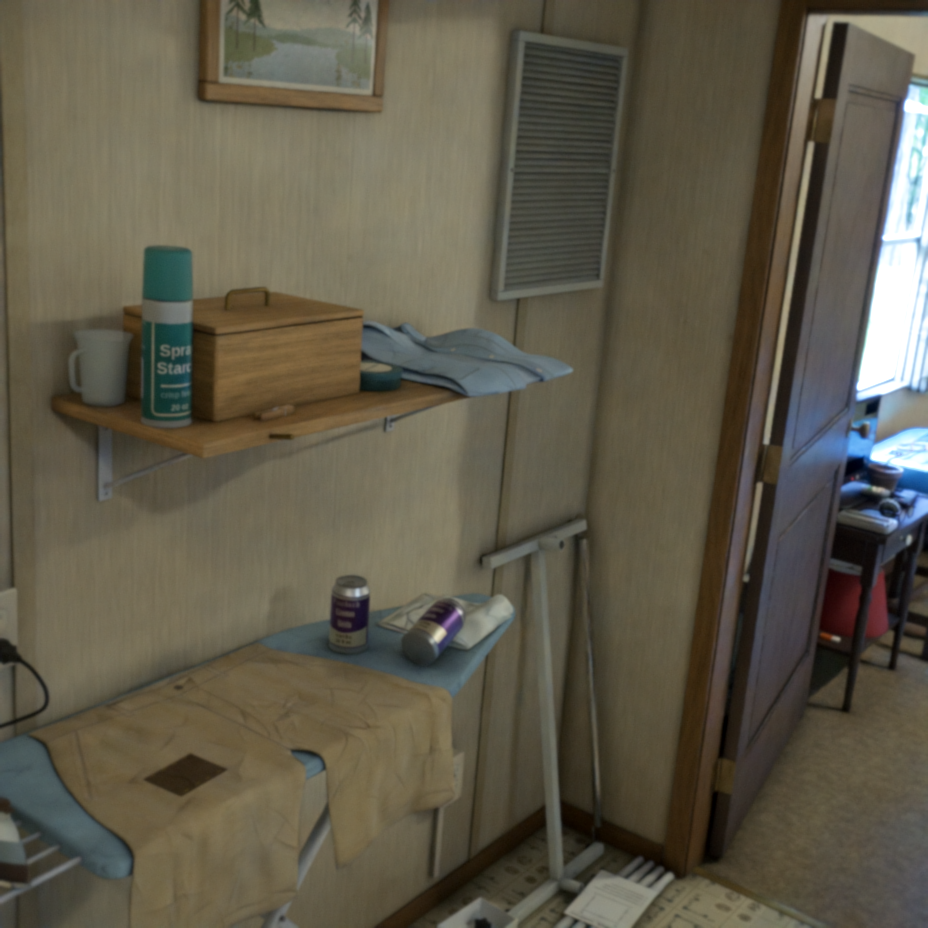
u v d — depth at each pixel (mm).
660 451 2956
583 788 3266
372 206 2221
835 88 2694
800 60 2603
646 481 2993
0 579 1769
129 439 1897
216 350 1673
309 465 2240
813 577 3722
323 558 2330
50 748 1776
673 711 3061
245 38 1884
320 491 2280
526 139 2531
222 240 1958
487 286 2558
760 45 2647
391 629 2265
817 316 2997
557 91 2580
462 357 2171
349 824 1873
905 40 4153
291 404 1814
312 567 2310
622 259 2927
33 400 1746
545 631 2924
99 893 2062
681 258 2838
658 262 2874
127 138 1775
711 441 2873
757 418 2844
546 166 2615
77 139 1710
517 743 3095
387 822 1979
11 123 1620
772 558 3048
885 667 4464
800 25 2579
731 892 3086
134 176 1798
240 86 1893
